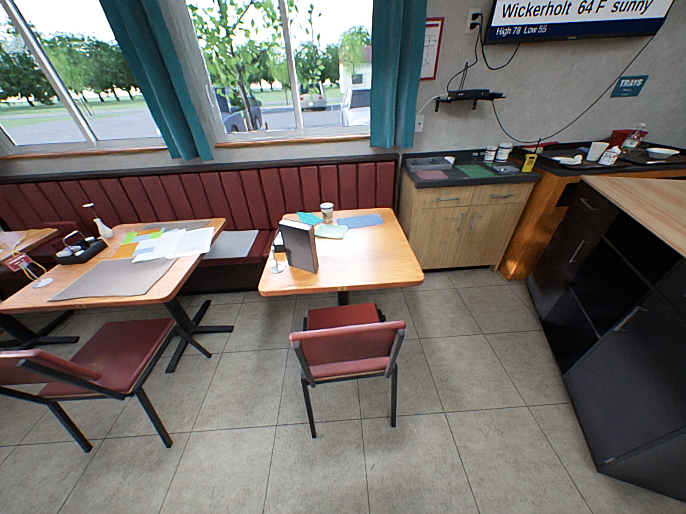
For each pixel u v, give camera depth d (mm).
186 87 1471
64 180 1830
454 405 1309
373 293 2023
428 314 1819
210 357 1600
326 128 1854
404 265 1140
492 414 1266
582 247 1345
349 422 1266
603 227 1215
